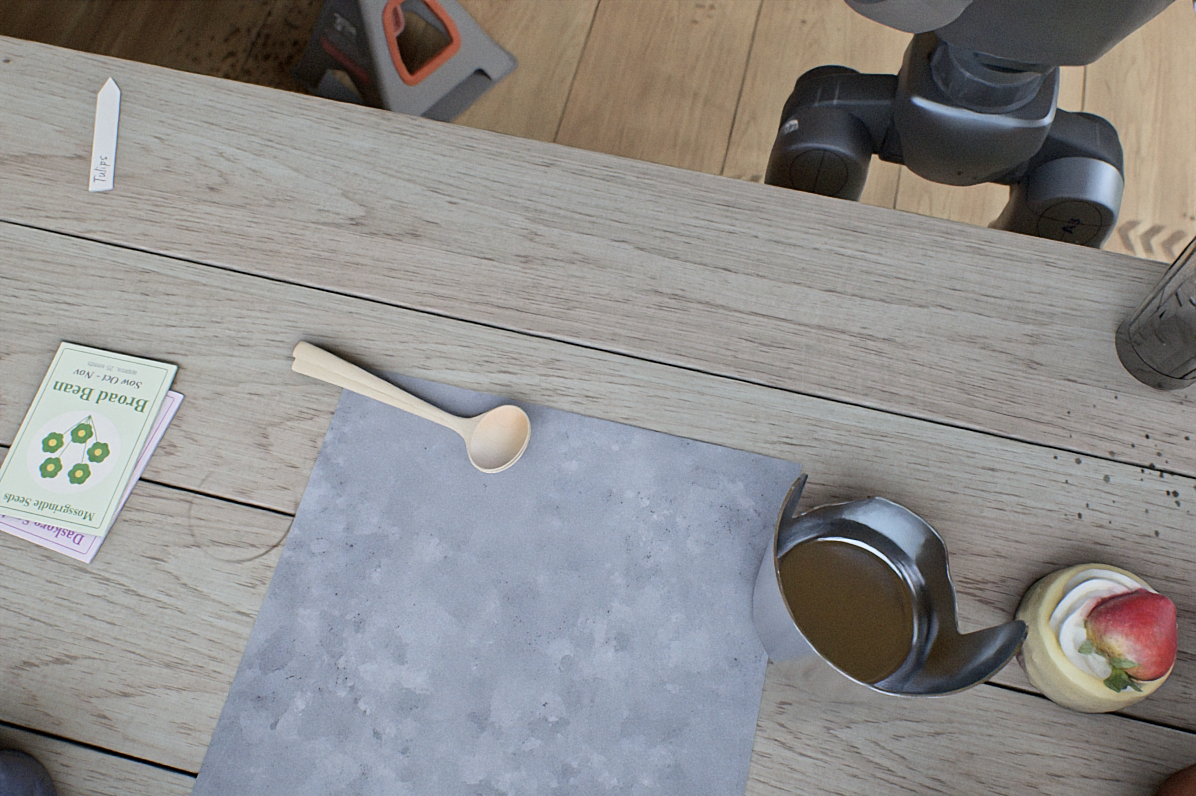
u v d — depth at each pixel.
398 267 0.646
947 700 0.537
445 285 0.640
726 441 0.596
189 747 0.531
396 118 0.693
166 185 0.673
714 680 0.541
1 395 0.613
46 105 0.700
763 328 0.626
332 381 0.604
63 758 0.529
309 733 0.532
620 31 1.835
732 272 0.642
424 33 1.846
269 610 0.558
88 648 0.552
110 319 0.633
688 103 1.769
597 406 0.606
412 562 0.568
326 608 0.558
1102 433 0.596
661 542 0.571
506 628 0.553
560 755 0.526
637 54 1.814
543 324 0.629
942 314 0.629
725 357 0.618
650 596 0.559
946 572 0.516
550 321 0.629
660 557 0.568
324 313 0.633
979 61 0.774
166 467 0.593
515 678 0.542
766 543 0.570
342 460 0.593
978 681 0.410
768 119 1.753
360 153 0.682
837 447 0.594
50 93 0.705
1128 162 1.710
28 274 0.647
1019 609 0.547
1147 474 0.586
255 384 0.614
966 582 0.562
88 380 0.610
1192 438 0.594
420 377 0.615
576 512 0.579
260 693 0.540
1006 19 0.701
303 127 0.691
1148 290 0.634
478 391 0.611
